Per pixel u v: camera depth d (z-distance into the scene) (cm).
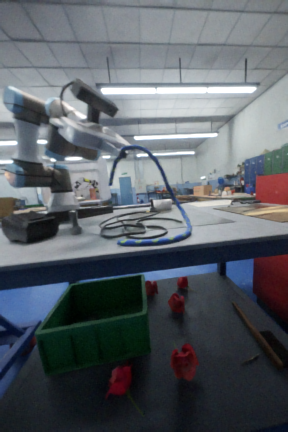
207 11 249.4
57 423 44.3
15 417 46.2
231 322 72.8
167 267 30.1
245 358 57.3
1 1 217.9
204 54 330.4
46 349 55.4
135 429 42.1
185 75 387.1
